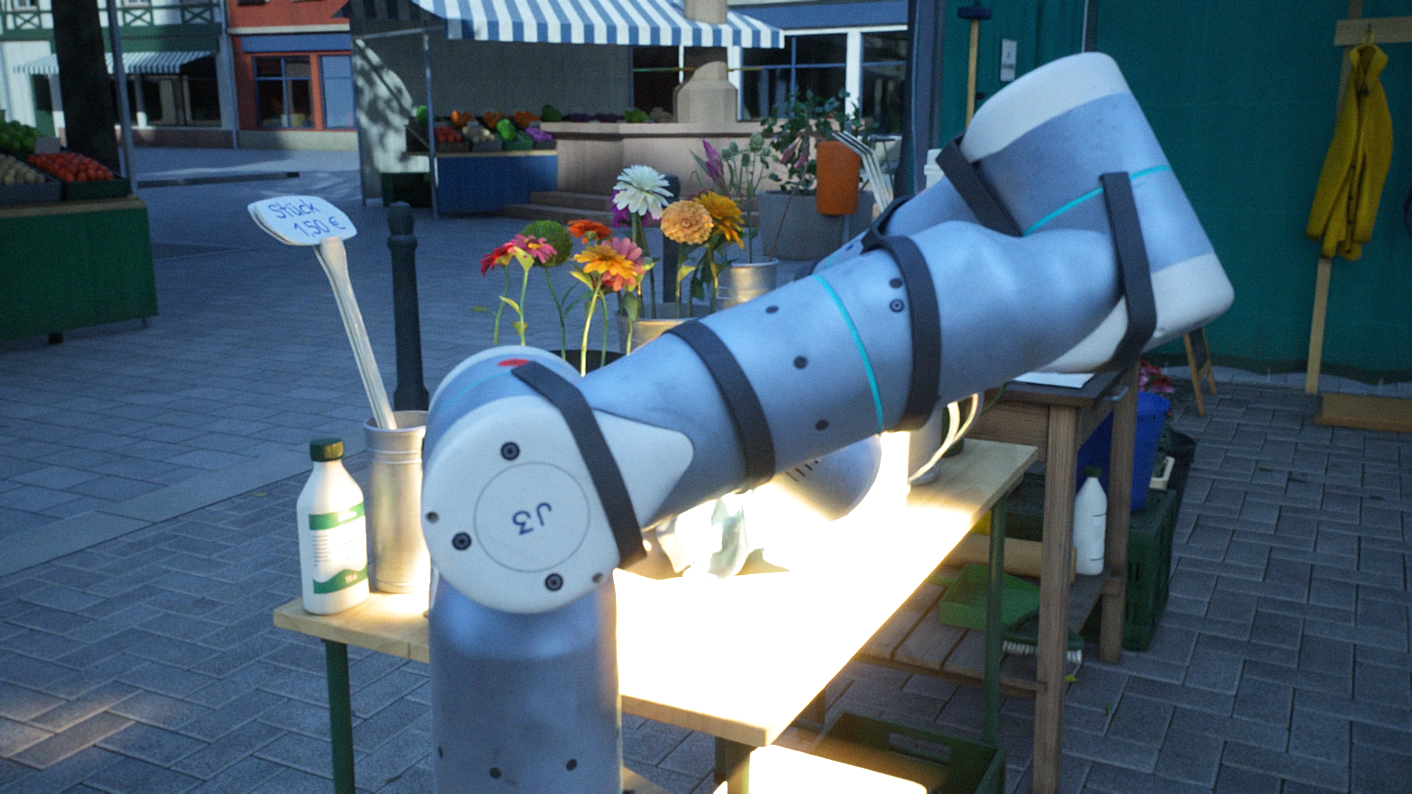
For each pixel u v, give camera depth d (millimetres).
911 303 704
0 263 6679
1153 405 3203
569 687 775
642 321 1867
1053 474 2270
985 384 739
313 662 3019
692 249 1863
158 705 2821
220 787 2479
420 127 14932
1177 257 741
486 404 693
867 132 10572
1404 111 5456
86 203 7134
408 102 16845
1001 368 730
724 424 696
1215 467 4570
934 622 2622
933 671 2508
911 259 717
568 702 777
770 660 1293
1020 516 3125
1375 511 4087
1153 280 739
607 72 18437
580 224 1699
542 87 17896
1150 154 761
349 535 1419
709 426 695
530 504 673
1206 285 742
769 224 10788
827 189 10206
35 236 6834
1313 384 5690
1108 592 2931
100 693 2883
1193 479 4426
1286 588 3446
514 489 670
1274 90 5701
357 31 16313
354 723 2722
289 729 2708
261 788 2472
